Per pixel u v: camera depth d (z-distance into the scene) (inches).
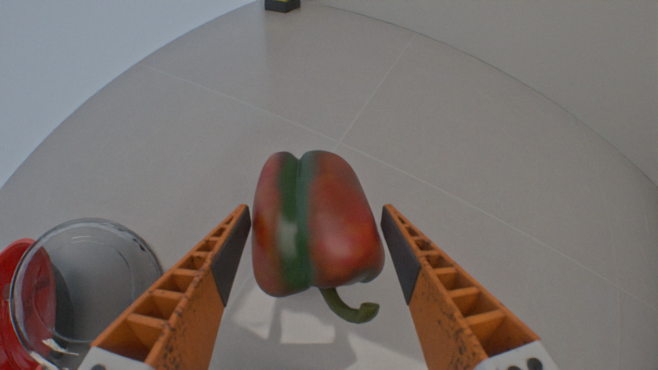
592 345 6.35
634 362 5.32
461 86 15.86
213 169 9.97
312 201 4.66
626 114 13.39
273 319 7.08
